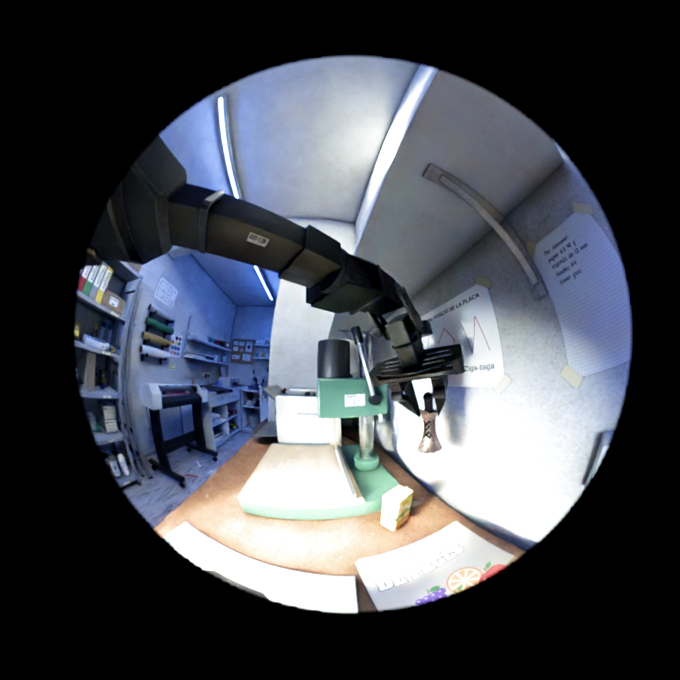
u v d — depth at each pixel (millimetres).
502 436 160
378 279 167
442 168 113
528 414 125
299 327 1104
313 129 478
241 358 3102
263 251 89
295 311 1127
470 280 272
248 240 75
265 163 690
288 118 331
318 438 567
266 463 341
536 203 75
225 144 327
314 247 97
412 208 195
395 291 187
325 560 73
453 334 328
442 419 327
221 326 2702
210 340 2062
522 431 125
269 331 3435
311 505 199
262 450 506
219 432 1564
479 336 254
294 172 858
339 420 608
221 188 754
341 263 116
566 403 64
